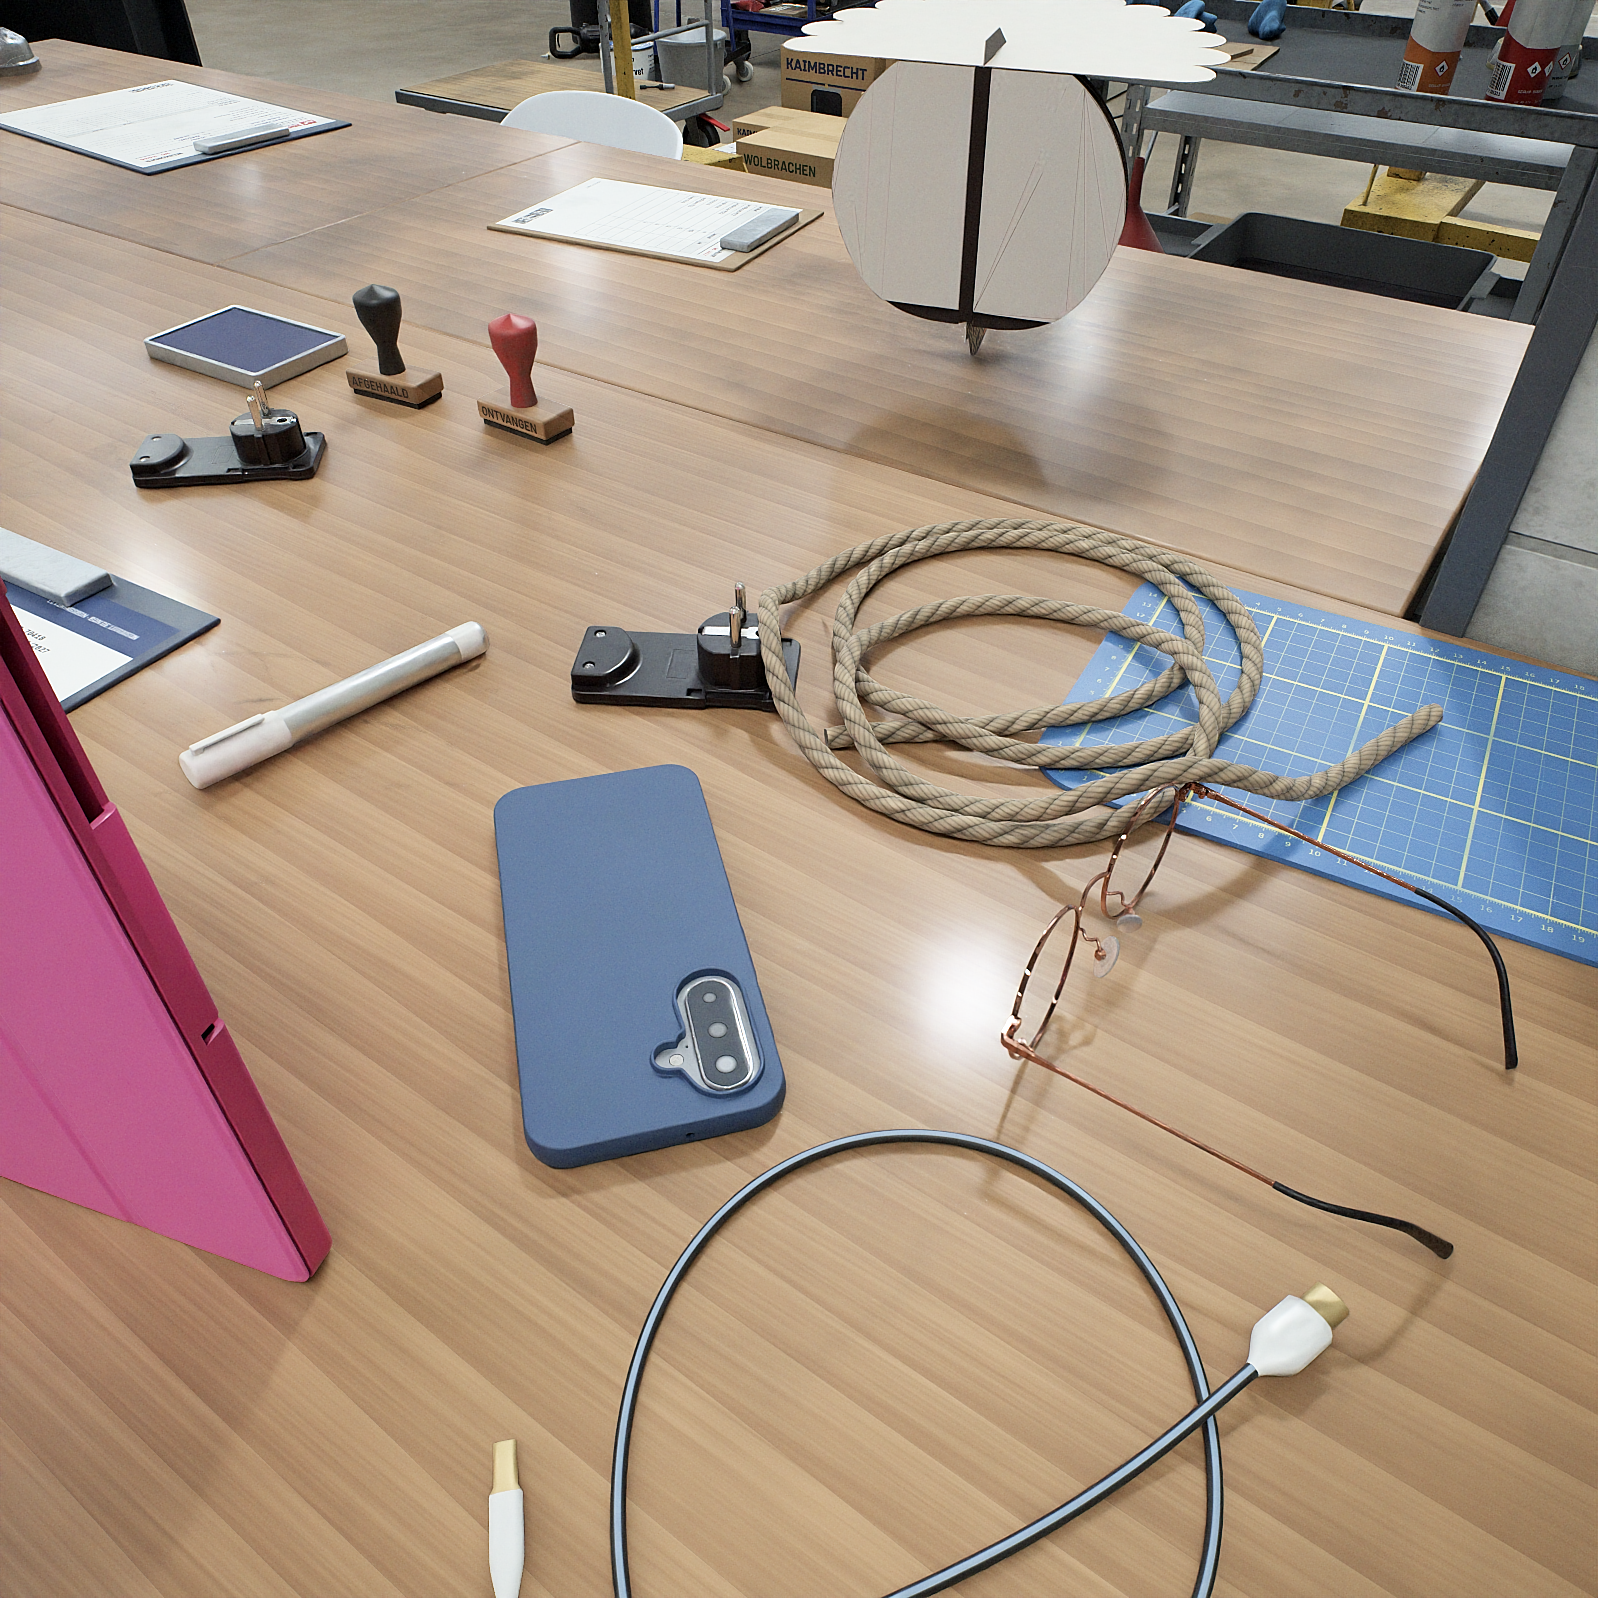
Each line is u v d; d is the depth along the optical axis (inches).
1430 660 21.95
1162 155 182.56
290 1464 12.03
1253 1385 12.61
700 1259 13.62
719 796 19.36
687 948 16.41
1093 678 21.53
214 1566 11.38
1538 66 60.24
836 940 17.12
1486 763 19.83
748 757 20.08
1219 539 25.31
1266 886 17.92
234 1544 11.51
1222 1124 14.92
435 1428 12.29
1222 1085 15.34
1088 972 16.70
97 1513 11.71
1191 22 28.92
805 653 22.27
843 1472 11.99
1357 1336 12.99
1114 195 27.34
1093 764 19.51
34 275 36.74
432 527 25.62
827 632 22.77
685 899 17.08
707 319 34.22
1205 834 18.62
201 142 46.12
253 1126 11.65
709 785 19.56
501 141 47.91
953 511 26.16
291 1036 15.88
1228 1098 15.20
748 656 20.57
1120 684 21.40
